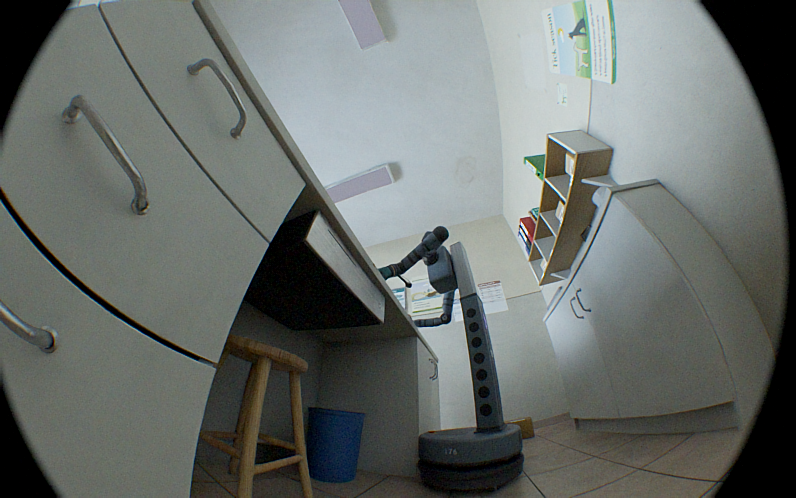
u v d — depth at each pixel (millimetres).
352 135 2212
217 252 200
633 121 403
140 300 106
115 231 88
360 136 2222
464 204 2905
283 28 1205
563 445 599
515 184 2139
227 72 207
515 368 1653
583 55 472
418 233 3403
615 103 455
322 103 1902
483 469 435
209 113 188
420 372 997
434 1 1041
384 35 1318
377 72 1653
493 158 2308
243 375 667
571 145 725
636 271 415
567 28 443
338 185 2685
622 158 556
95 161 62
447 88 1737
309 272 473
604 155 635
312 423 671
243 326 743
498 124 1963
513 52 1022
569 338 955
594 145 662
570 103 766
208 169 194
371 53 1497
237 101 197
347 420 683
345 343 1213
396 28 1290
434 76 1652
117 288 86
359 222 3270
